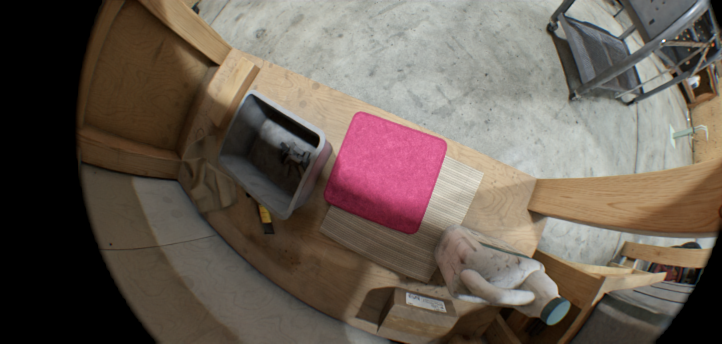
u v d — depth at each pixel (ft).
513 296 0.635
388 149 1.579
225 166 1.199
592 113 2.407
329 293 1.312
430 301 1.221
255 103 1.445
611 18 3.045
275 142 1.596
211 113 1.546
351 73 2.507
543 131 2.341
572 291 0.934
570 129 2.348
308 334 0.914
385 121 1.636
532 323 1.173
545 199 1.295
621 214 0.556
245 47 2.668
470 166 1.570
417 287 1.343
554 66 2.572
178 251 0.727
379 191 1.507
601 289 0.642
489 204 1.500
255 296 1.001
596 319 0.492
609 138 2.314
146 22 0.579
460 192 1.511
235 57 1.835
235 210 1.453
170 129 1.432
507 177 1.547
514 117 2.381
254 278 1.207
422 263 1.383
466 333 1.199
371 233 1.439
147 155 0.952
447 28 2.674
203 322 0.361
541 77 2.520
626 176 0.618
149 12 0.557
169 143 1.446
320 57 2.570
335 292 1.317
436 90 2.453
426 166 1.550
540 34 2.708
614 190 0.674
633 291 0.464
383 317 1.101
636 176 0.545
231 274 1.041
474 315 1.254
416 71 2.510
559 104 2.430
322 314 1.250
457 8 2.774
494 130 2.344
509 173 1.554
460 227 1.358
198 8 3.043
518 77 2.510
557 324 1.140
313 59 2.565
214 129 1.634
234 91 1.596
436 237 1.432
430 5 2.780
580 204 0.905
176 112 1.486
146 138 1.024
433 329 1.012
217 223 1.405
